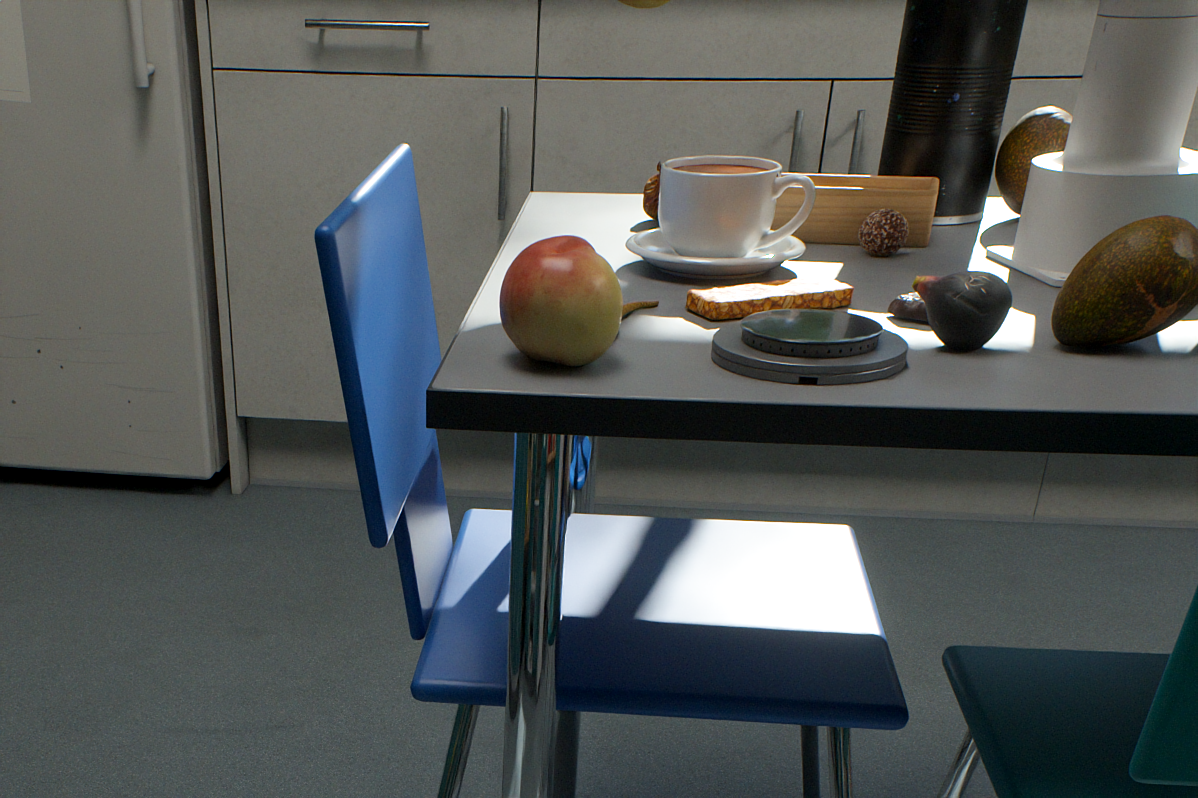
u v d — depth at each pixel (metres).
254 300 2.751
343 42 2.523
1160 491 2.765
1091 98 1.183
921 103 1.375
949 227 1.407
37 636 2.376
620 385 0.978
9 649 2.334
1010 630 2.413
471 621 1.338
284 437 2.940
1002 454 2.768
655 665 1.263
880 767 2.035
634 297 1.185
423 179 2.608
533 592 1.087
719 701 1.213
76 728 2.116
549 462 1.038
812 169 2.518
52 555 2.665
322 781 1.994
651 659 1.273
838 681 1.238
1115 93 1.167
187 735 2.101
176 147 2.596
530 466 1.042
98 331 2.773
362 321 1.151
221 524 2.805
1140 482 2.762
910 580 2.588
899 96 1.393
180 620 2.434
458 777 1.302
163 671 2.274
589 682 1.235
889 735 2.113
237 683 2.241
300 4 2.506
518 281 0.983
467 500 2.927
